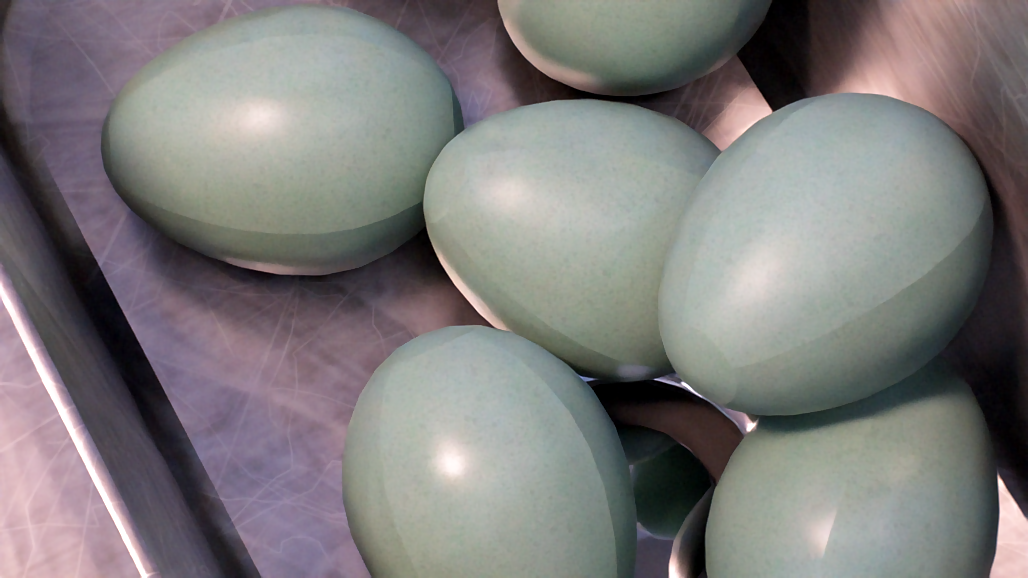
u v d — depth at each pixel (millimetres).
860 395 507
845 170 494
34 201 584
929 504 511
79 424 438
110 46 602
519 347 526
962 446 522
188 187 542
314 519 566
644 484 566
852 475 510
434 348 523
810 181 494
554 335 538
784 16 584
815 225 490
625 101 599
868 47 550
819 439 517
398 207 548
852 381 499
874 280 490
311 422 573
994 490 528
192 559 501
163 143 542
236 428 573
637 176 530
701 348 494
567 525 511
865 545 506
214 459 570
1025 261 526
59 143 594
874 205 491
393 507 513
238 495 568
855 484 509
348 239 548
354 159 538
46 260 538
